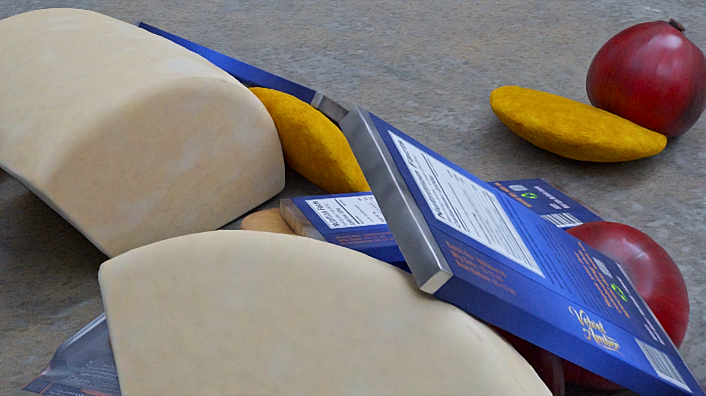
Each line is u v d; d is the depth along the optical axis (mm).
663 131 719
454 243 343
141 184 574
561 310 372
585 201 677
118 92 546
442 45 873
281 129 646
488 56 857
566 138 680
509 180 668
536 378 346
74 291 587
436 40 881
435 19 918
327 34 886
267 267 341
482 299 334
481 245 360
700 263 623
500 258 364
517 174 703
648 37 711
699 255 630
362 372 326
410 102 786
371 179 354
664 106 703
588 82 737
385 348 326
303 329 333
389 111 774
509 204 421
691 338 566
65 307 575
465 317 328
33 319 566
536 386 330
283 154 672
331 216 597
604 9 946
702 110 726
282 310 336
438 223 345
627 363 384
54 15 617
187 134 585
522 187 656
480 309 337
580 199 641
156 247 354
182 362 339
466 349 321
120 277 352
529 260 387
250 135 625
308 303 335
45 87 550
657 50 704
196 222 619
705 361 550
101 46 580
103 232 567
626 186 694
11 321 564
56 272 601
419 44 873
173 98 567
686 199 682
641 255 497
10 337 553
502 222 397
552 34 897
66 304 577
